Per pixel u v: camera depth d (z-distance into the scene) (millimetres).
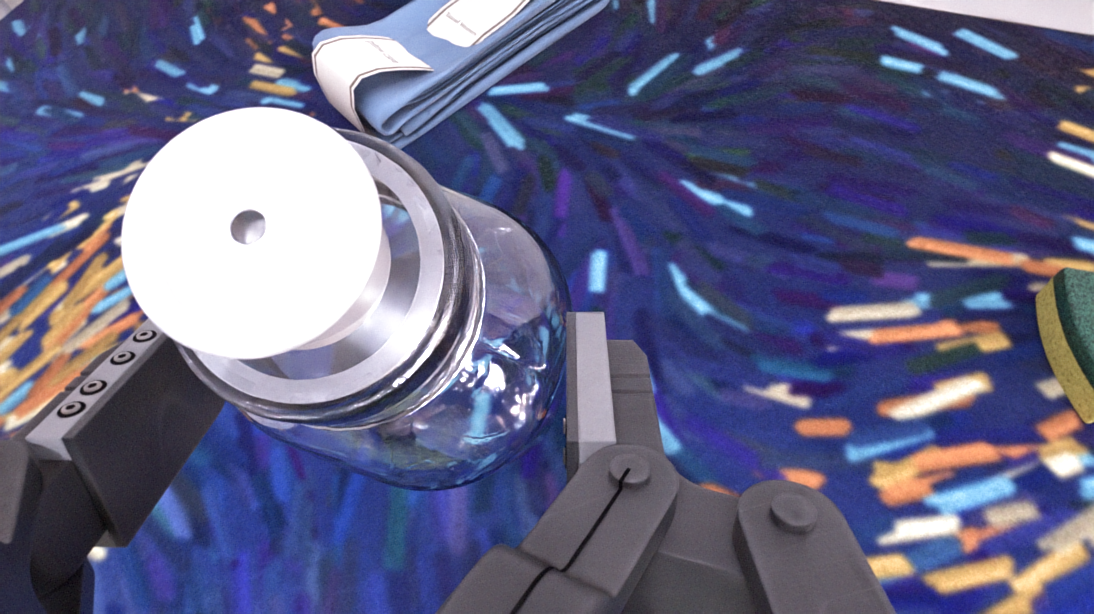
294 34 525
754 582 72
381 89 426
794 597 68
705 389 340
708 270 375
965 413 319
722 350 350
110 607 319
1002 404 320
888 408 325
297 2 545
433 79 429
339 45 428
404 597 306
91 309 411
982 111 409
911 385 329
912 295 353
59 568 92
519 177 425
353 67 413
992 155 392
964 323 342
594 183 416
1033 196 375
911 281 357
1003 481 302
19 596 73
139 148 479
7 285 428
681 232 390
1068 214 367
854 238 375
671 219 395
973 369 330
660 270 379
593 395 98
